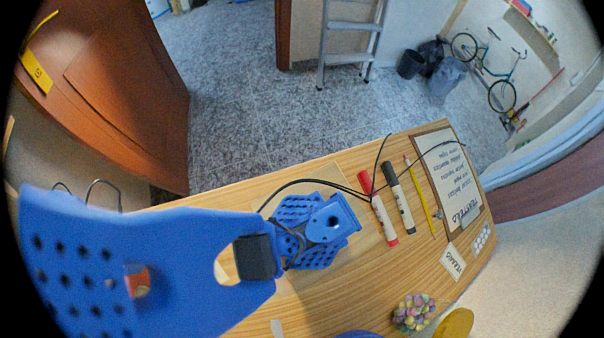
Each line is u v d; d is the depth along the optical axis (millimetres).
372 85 1320
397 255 232
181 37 1452
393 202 269
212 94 1120
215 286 54
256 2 1913
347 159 293
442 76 1208
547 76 668
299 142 1034
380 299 199
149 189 723
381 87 1326
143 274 157
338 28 829
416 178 285
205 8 1833
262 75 1235
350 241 226
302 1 800
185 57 1288
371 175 285
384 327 175
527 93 1105
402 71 1382
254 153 974
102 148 267
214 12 1746
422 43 1399
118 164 341
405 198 274
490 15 1156
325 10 737
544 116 715
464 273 214
